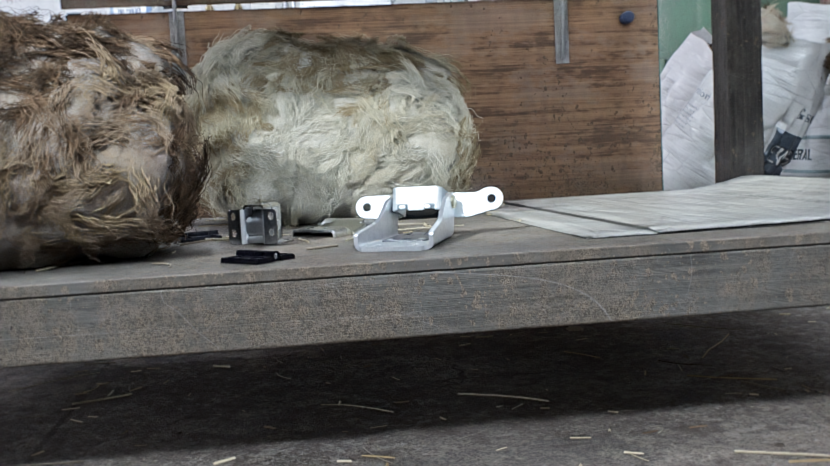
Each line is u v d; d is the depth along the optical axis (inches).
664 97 125.17
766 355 52.58
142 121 36.54
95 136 36.10
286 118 51.41
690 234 39.13
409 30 83.33
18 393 52.76
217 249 42.97
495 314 36.24
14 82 36.34
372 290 35.58
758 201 51.10
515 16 84.37
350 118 51.21
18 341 34.16
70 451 41.77
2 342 34.09
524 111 85.15
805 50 102.42
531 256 36.23
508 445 39.51
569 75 85.39
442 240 41.22
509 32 84.42
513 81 84.81
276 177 51.17
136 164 36.65
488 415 43.93
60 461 40.45
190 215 39.34
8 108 35.70
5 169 35.62
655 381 48.35
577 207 53.45
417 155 51.04
